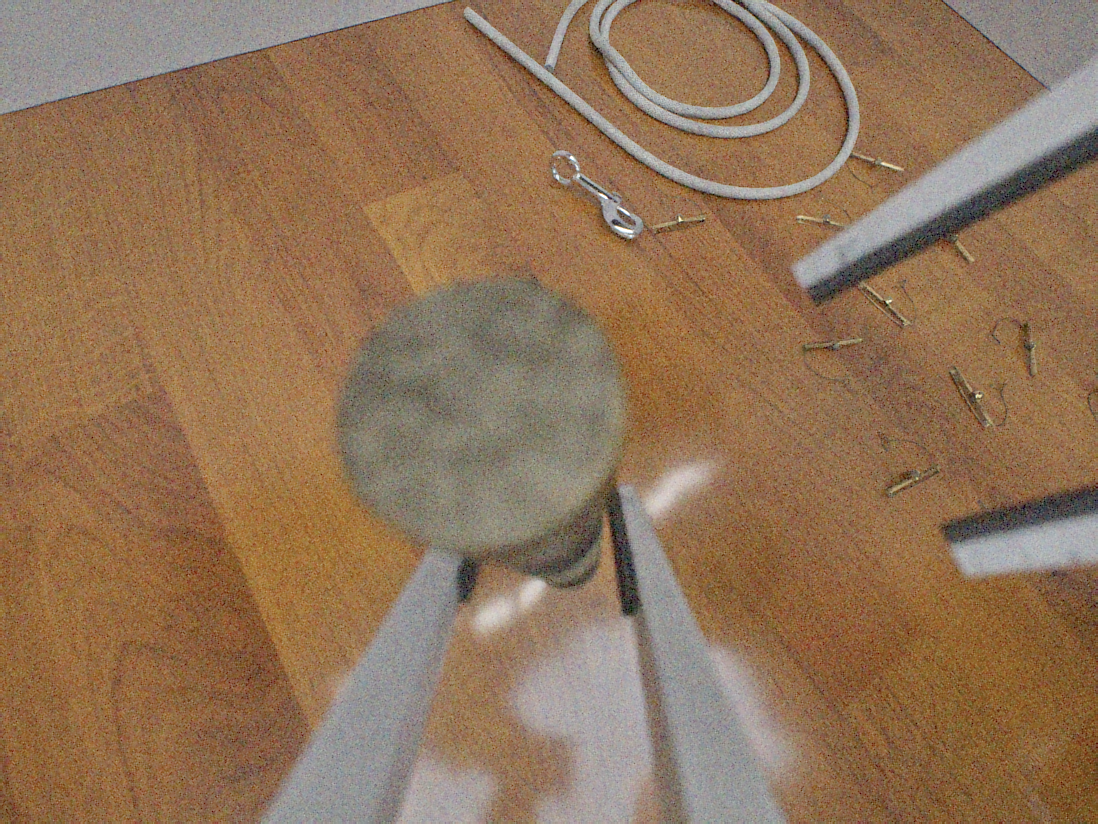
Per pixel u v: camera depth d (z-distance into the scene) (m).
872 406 0.333
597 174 0.378
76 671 0.228
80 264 0.301
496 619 0.258
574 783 0.236
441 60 0.402
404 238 0.336
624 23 0.448
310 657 0.242
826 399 0.331
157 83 0.358
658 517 0.288
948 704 0.270
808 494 0.305
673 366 0.326
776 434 0.317
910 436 0.328
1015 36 0.493
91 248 0.305
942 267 0.387
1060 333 0.378
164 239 0.313
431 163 0.362
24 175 0.318
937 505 0.313
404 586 0.258
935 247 0.394
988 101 0.473
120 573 0.245
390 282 0.322
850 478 0.312
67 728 0.221
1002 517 0.051
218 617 0.243
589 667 0.255
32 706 0.222
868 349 0.350
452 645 0.251
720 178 0.393
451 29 0.417
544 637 0.258
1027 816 0.255
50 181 0.318
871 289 0.364
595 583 0.270
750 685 0.262
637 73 0.426
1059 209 0.429
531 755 0.238
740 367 0.332
